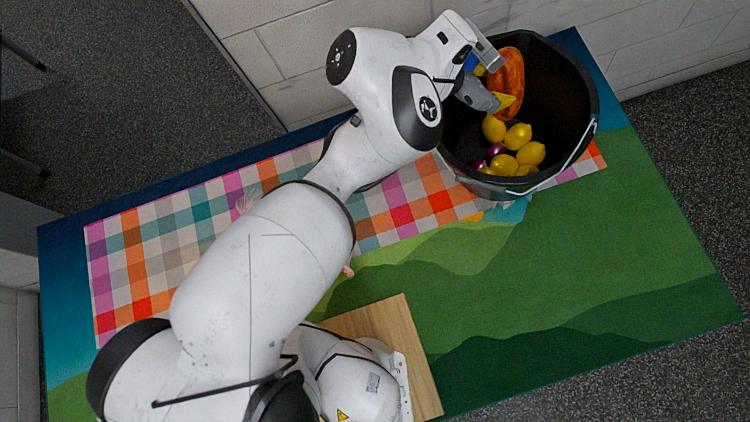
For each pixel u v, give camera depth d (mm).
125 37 2484
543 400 1649
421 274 1121
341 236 448
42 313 1248
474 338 1058
